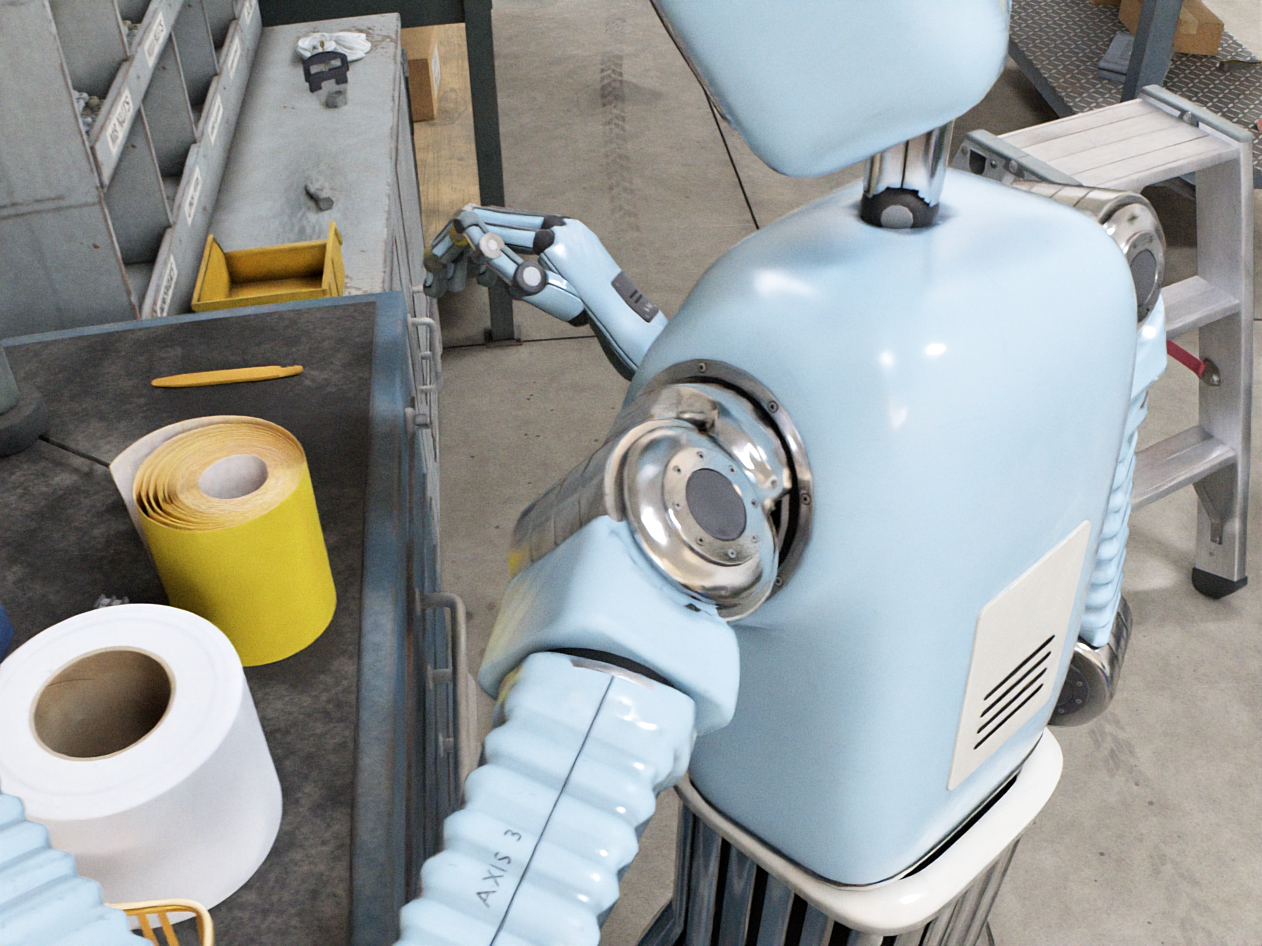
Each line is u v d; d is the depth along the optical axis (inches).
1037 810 32.74
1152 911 72.19
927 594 23.71
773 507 23.09
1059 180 63.21
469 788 19.81
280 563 30.81
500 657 21.72
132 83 48.79
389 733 31.58
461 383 105.75
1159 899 72.61
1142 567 88.51
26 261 46.98
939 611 24.18
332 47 73.70
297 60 75.42
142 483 30.58
